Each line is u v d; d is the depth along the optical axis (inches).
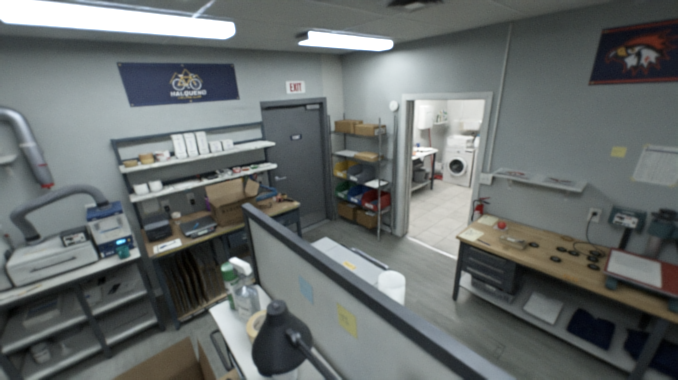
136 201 110.14
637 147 80.01
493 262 95.11
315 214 181.34
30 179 89.28
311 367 34.04
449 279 125.09
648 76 74.87
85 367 92.40
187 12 66.57
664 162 76.80
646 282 65.99
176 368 63.77
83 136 95.24
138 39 93.64
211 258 136.96
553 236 98.39
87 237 87.59
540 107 95.00
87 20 60.29
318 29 92.10
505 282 93.73
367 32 101.72
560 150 93.94
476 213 118.46
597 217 89.78
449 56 113.80
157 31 72.78
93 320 88.89
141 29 69.84
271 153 144.75
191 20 72.09
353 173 167.60
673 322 65.16
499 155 109.22
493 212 117.06
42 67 85.29
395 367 24.19
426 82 124.59
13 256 81.21
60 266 83.41
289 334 23.54
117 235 92.44
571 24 83.70
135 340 101.78
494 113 106.56
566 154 92.98
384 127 145.46
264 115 137.11
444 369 19.63
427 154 210.42
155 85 105.20
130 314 105.39
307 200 173.95
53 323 85.16
